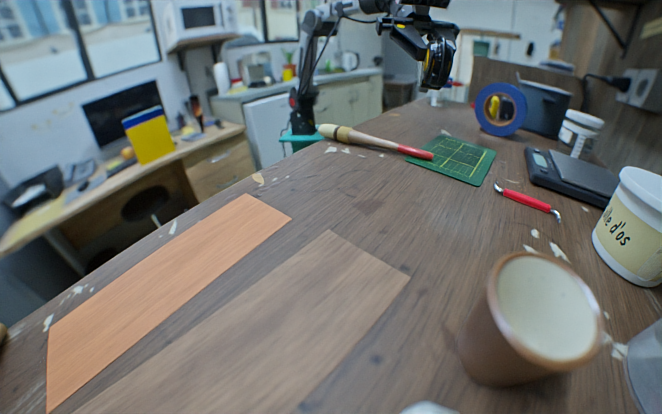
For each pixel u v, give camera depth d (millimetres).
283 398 107
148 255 206
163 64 1158
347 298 169
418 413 70
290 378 118
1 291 388
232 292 175
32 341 97
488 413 87
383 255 206
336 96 1902
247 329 147
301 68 640
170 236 234
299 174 342
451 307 155
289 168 361
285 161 384
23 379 72
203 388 106
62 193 715
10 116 525
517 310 123
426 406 72
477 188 290
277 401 105
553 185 265
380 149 407
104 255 972
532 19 1702
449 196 277
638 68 255
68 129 800
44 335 105
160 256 204
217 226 246
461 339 121
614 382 74
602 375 80
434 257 199
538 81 619
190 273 188
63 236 804
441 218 243
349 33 2496
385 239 223
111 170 825
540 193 271
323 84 1724
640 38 241
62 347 101
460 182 304
